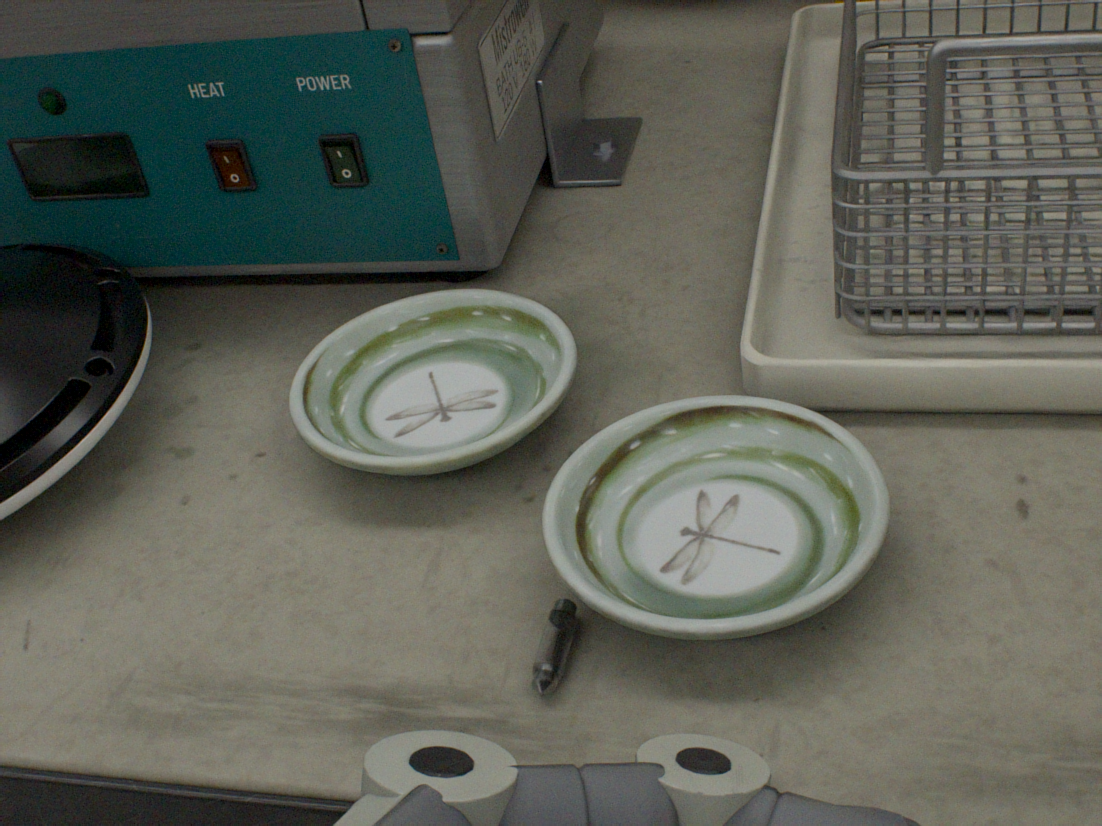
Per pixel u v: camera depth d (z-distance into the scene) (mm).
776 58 646
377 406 453
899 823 196
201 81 472
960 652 346
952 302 441
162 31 462
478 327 473
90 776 357
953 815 309
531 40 536
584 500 391
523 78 525
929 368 408
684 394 449
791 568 366
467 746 202
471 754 200
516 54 515
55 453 417
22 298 460
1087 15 610
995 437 409
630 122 607
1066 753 317
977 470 399
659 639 365
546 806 193
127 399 442
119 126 491
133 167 501
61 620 405
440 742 203
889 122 545
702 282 500
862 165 521
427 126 466
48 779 358
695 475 401
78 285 472
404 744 201
